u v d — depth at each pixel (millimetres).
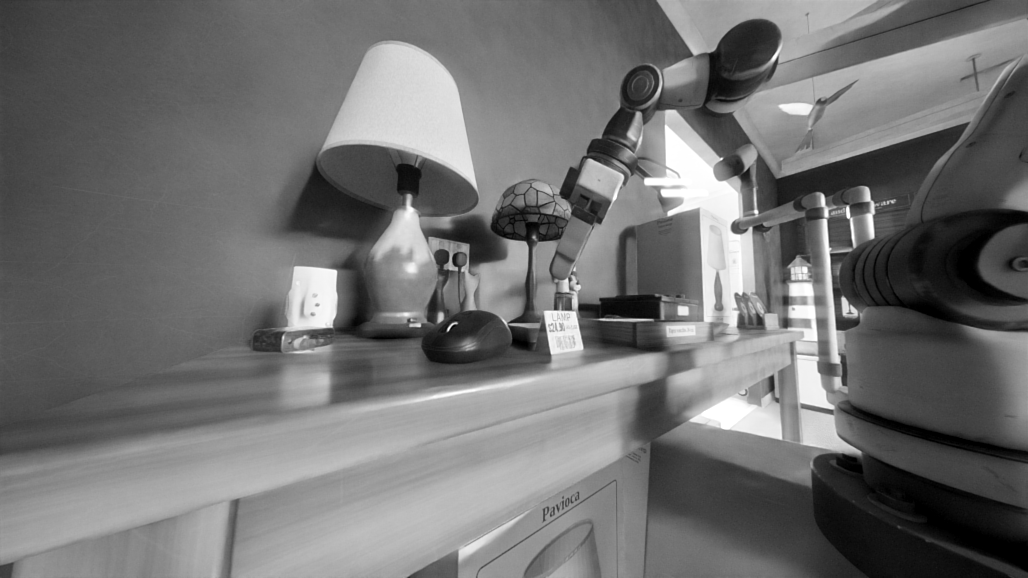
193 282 427
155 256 406
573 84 1050
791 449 369
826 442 1799
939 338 180
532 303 581
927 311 190
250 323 464
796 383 882
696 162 3356
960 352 172
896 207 2737
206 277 436
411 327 359
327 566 132
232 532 113
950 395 174
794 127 2687
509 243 814
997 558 153
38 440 79
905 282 194
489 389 159
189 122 435
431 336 210
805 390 2449
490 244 772
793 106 1656
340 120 323
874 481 212
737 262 3865
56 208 358
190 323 423
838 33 252
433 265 399
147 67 412
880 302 219
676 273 1014
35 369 343
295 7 528
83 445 79
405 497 155
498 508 191
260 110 488
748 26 251
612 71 1230
